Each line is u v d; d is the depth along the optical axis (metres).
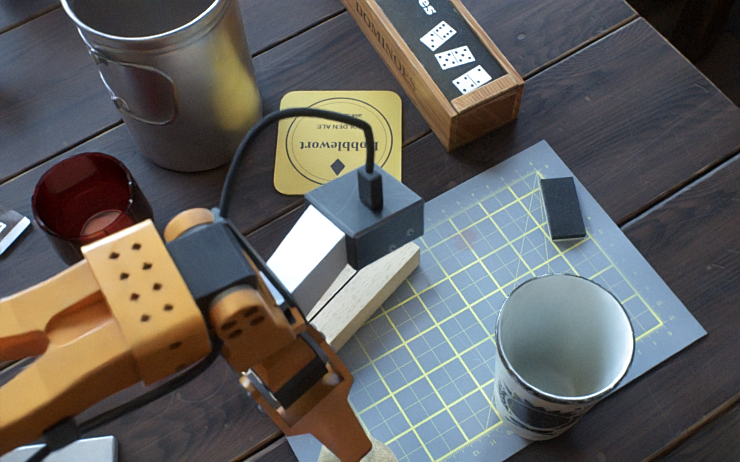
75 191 0.638
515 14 0.703
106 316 0.328
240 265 0.336
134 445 0.546
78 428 0.323
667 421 0.540
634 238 0.602
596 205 0.612
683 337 0.563
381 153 0.641
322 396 0.421
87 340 0.317
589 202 0.614
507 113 0.638
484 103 0.610
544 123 0.651
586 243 0.598
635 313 0.572
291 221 0.619
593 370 0.504
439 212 0.615
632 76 0.669
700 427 0.539
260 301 0.335
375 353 0.566
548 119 0.652
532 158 0.633
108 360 0.313
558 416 0.464
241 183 0.636
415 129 0.653
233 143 0.628
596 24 0.695
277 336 0.364
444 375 0.557
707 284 0.583
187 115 0.579
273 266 0.404
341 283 0.563
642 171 0.627
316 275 0.395
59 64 0.697
